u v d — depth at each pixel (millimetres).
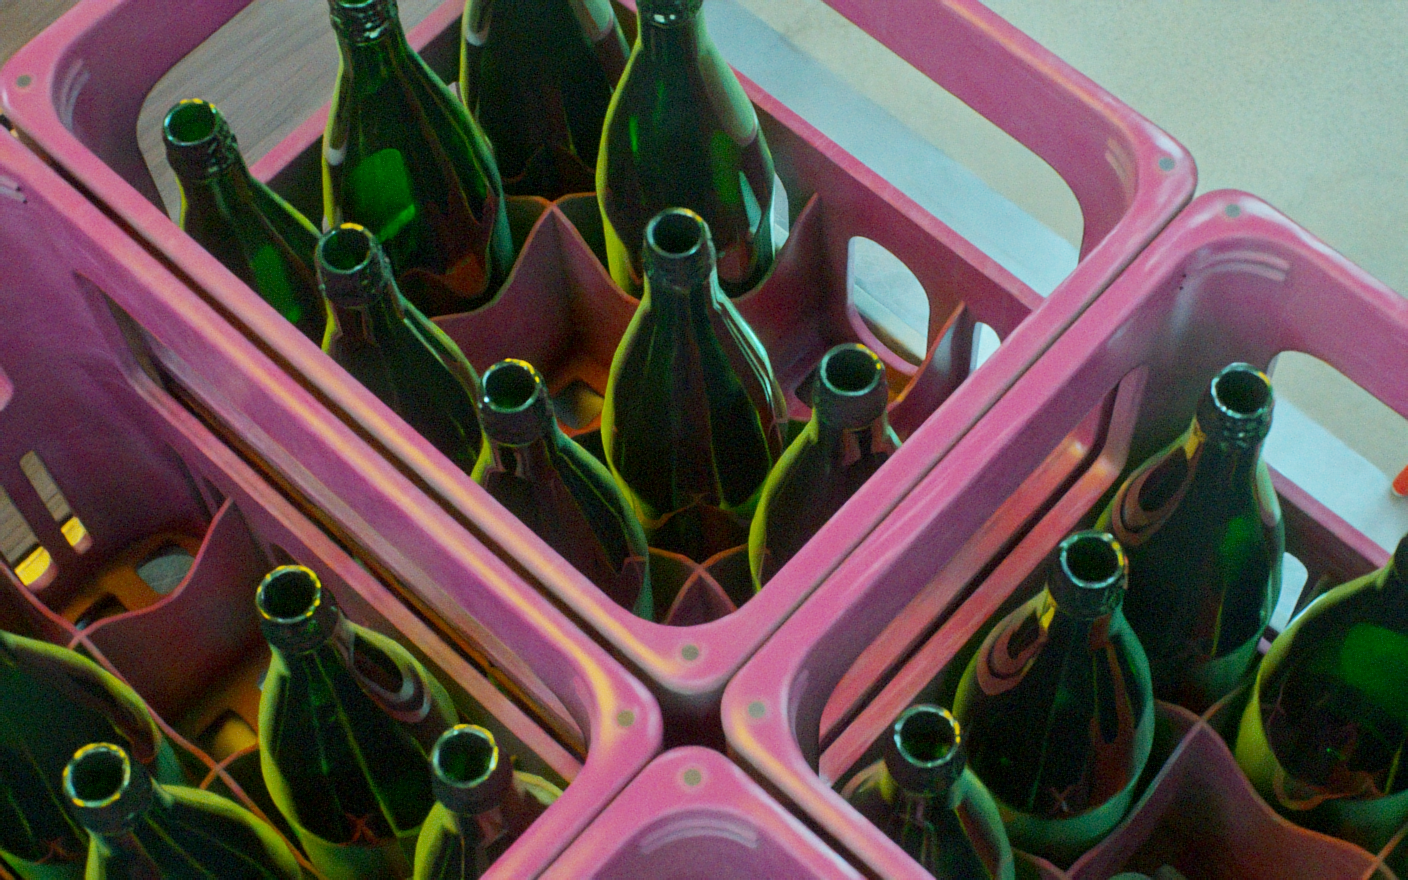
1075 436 1064
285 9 1427
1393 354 914
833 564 858
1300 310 939
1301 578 1247
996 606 1032
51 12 1431
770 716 831
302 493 1087
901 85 2174
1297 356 2034
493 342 1217
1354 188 2109
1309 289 924
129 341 1115
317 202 1190
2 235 1000
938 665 1020
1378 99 2151
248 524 1127
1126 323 905
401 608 1040
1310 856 1060
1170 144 934
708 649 843
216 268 921
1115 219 983
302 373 906
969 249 1114
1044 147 992
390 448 888
